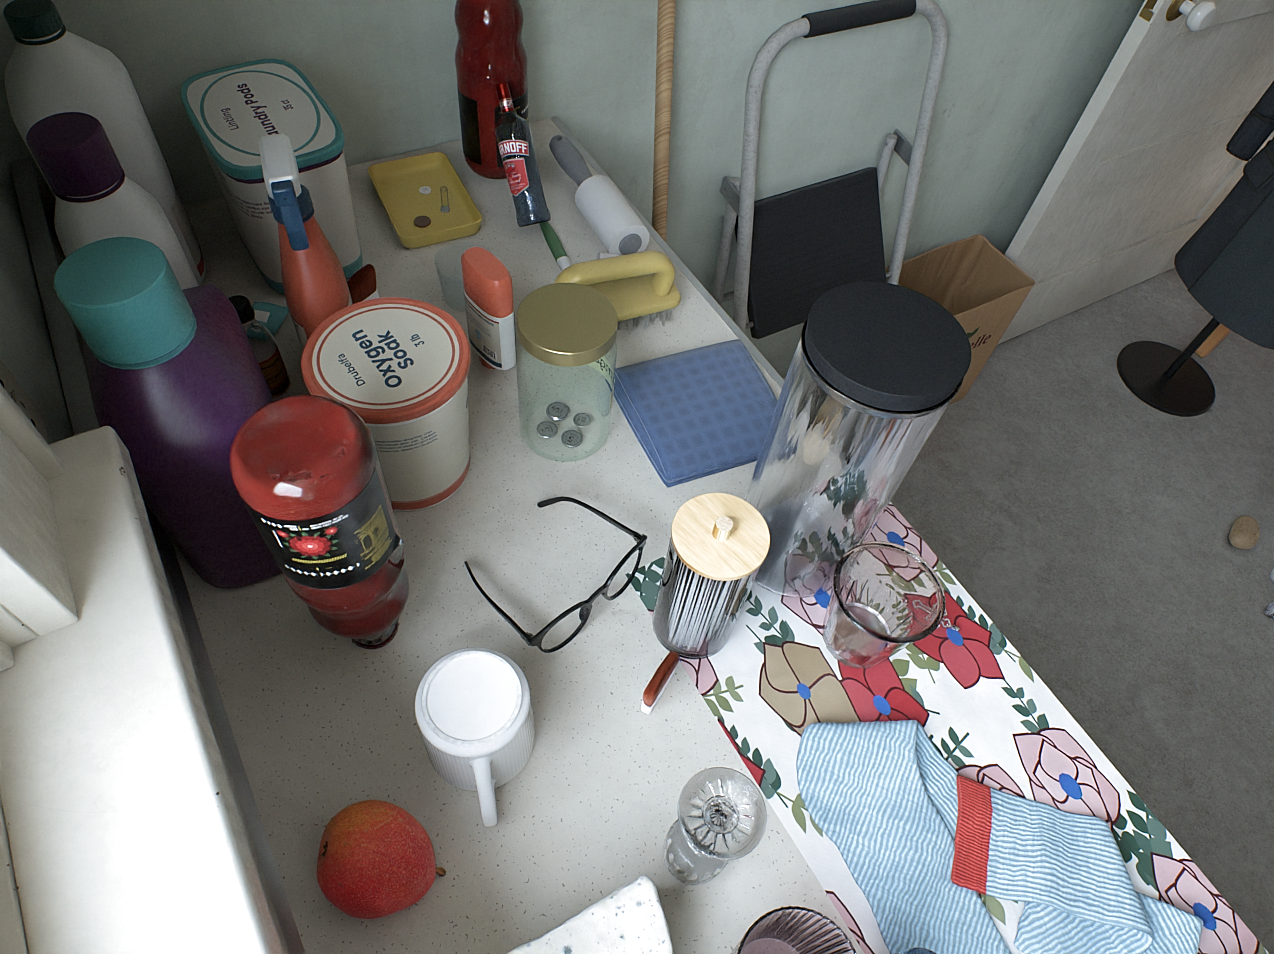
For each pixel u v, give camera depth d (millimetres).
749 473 812
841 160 1523
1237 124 2000
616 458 807
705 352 877
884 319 546
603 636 700
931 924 589
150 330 502
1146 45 1524
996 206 1947
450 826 603
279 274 861
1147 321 2417
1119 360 2293
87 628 418
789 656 704
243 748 620
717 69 1215
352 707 646
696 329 919
